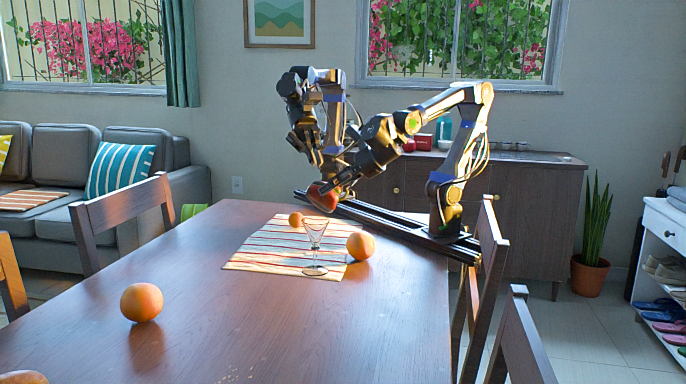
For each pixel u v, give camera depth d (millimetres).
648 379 1989
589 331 2351
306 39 2903
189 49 2907
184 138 3136
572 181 2425
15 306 971
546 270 2566
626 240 2849
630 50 2594
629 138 2705
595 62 2642
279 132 3096
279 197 3211
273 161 3155
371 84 2919
